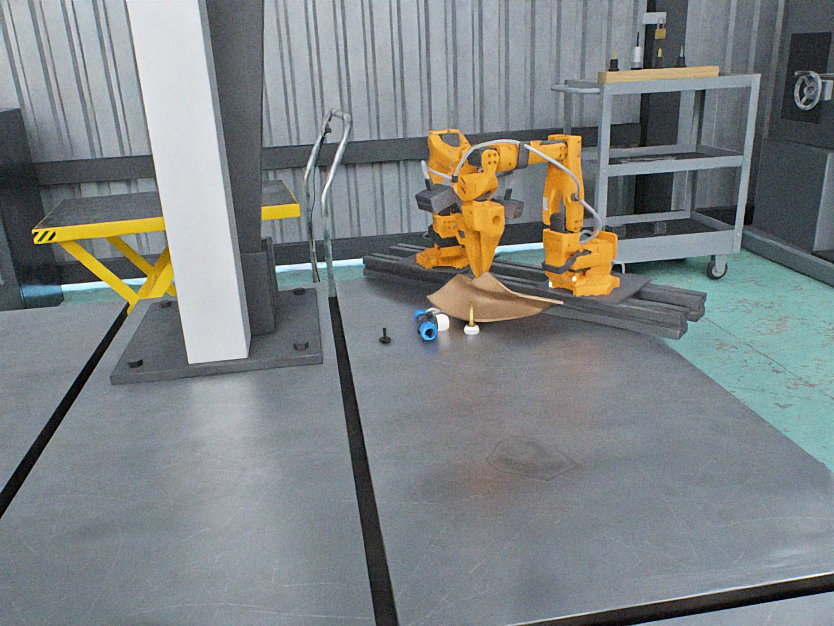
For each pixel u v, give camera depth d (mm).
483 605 577
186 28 874
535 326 1140
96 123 3250
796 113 3250
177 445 840
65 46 3118
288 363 1033
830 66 3029
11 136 2920
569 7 3403
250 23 979
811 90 2623
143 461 810
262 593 602
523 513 688
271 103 3335
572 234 1092
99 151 3307
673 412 859
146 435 866
